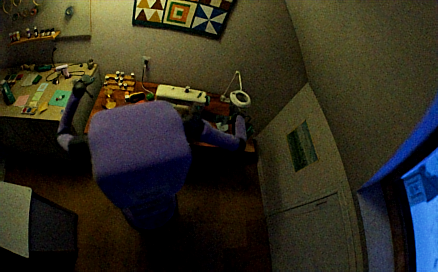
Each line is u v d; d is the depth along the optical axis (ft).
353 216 3.335
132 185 2.019
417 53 0.502
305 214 4.901
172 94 3.919
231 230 6.064
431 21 0.256
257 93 5.723
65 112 2.067
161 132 2.193
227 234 5.940
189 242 5.347
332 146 4.267
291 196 5.591
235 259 5.572
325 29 1.843
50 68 3.010
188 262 5.000
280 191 6.174
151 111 2.312
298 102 5.699
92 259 3.810
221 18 3.324
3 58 1.890
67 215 3.497
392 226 2.013
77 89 2.001
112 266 3.997
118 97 4.155
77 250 3.667
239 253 5.731
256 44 4.056
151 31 3.408
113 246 4.330
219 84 5.259
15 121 2.367
